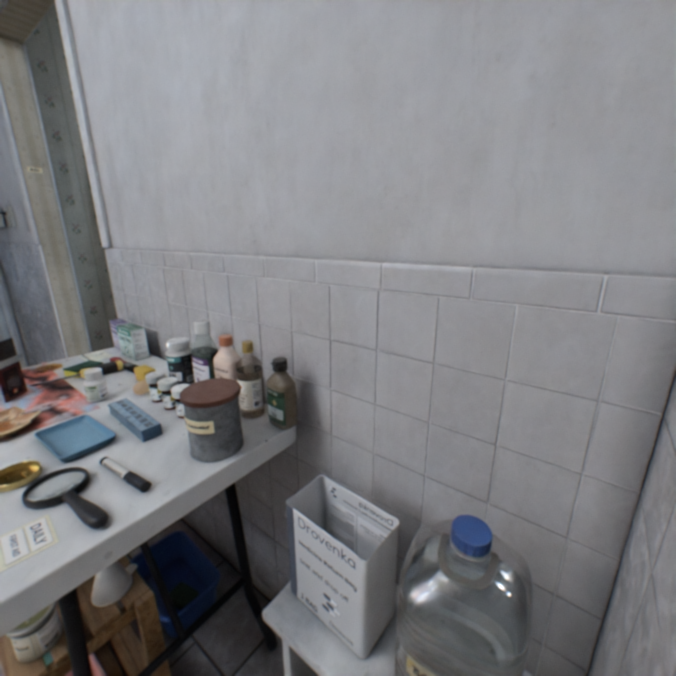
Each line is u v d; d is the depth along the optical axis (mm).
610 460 436
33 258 1916
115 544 472
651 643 287
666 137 350
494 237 469
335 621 553
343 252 628
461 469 569
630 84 357
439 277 519
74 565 435
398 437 634
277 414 710
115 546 472
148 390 873
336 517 641
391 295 576
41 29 1801
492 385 506
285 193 682
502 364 491
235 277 827
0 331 3166
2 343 827
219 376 800
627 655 344
